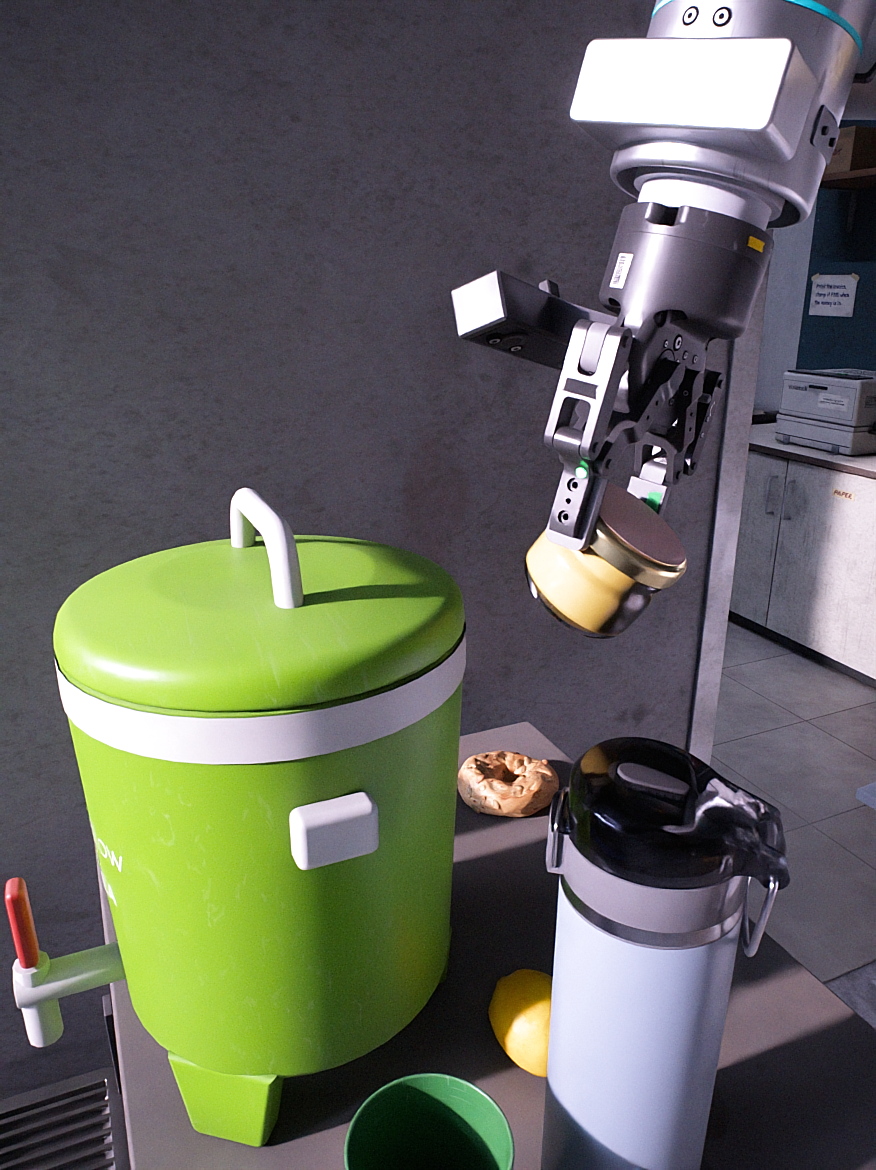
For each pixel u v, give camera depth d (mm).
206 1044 446
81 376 695
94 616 413
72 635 400
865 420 2790
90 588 452
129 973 471
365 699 385
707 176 378
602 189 834
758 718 2601
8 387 675
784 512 2980
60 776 790
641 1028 356
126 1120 484
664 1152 382
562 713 1021
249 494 461
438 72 736
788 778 2282
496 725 985
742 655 3045
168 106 661
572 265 846
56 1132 580
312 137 711
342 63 703
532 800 755
